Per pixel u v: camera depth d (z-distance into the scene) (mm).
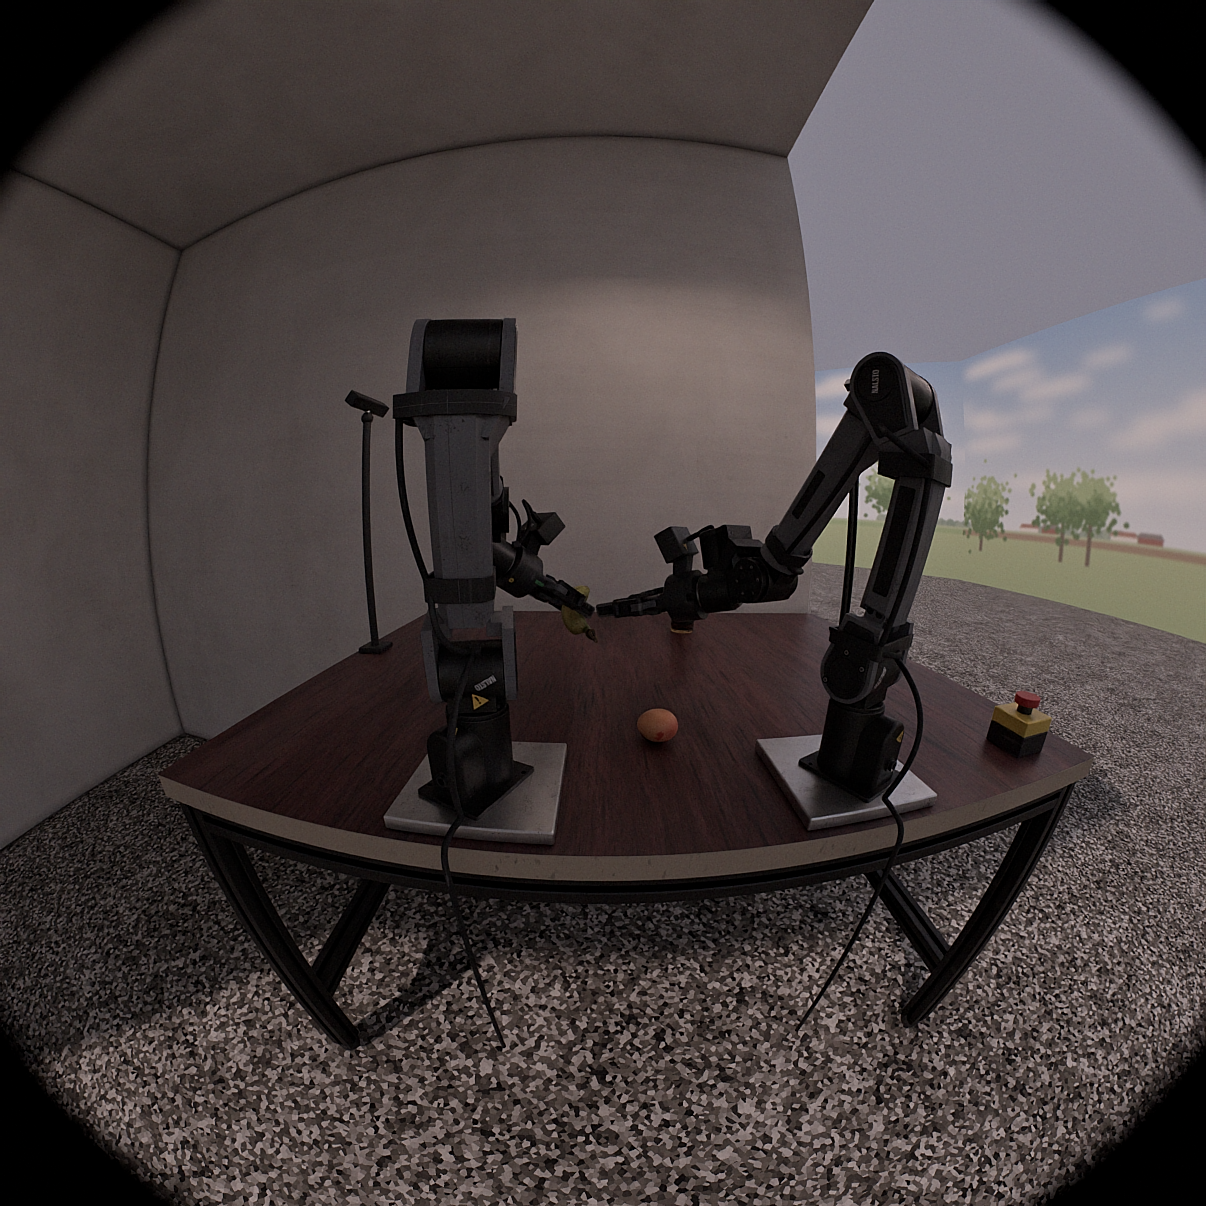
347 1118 314
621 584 1368
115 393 957
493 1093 447
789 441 1276
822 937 807
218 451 1252
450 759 287
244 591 1366
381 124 801
